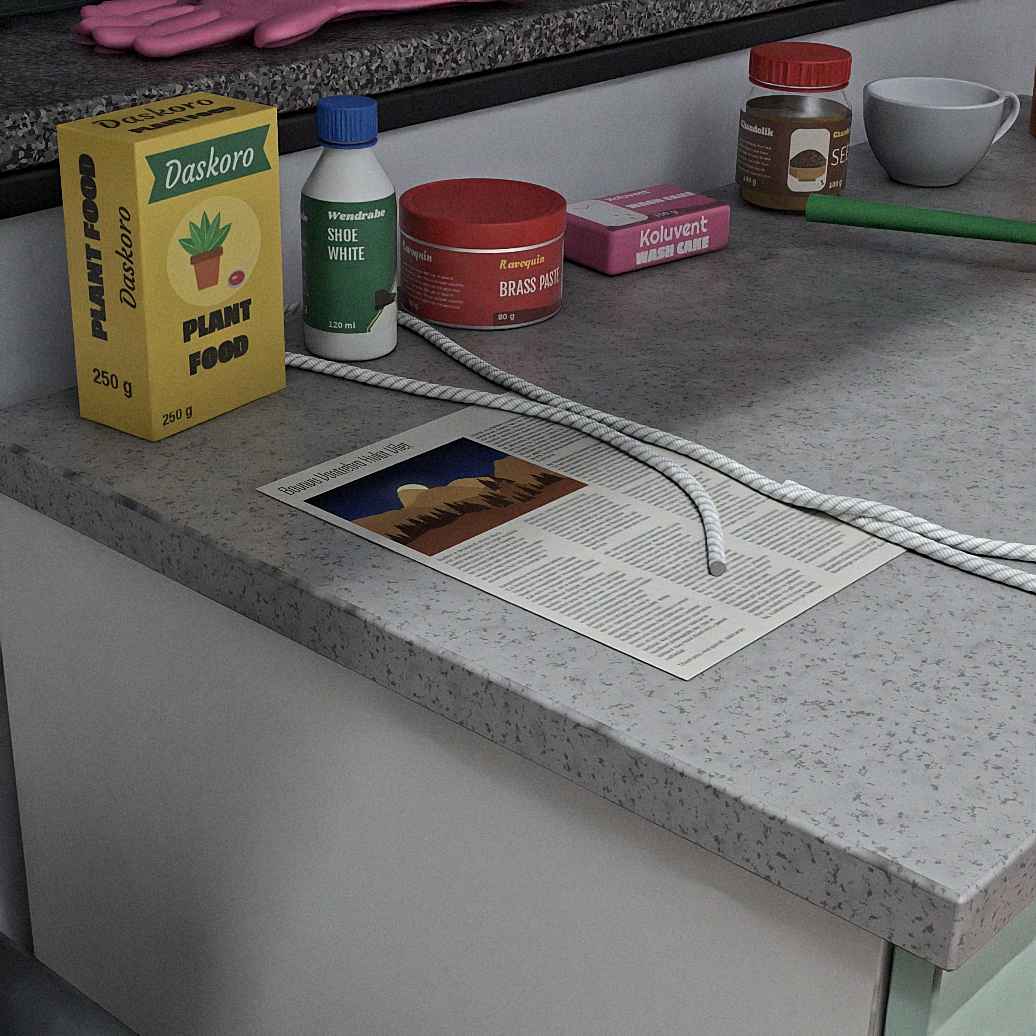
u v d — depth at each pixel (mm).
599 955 710
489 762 719
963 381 969
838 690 683
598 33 1202
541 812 708
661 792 646
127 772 906
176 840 894
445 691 708
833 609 740
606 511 815
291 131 1031
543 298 1030
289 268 1075
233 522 799
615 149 1264
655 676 690
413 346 998
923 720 666
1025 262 1156
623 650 705
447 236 1002
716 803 630
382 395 934
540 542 786
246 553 773
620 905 693
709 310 1061
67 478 843
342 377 955
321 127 937
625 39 1225
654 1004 697
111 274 851
